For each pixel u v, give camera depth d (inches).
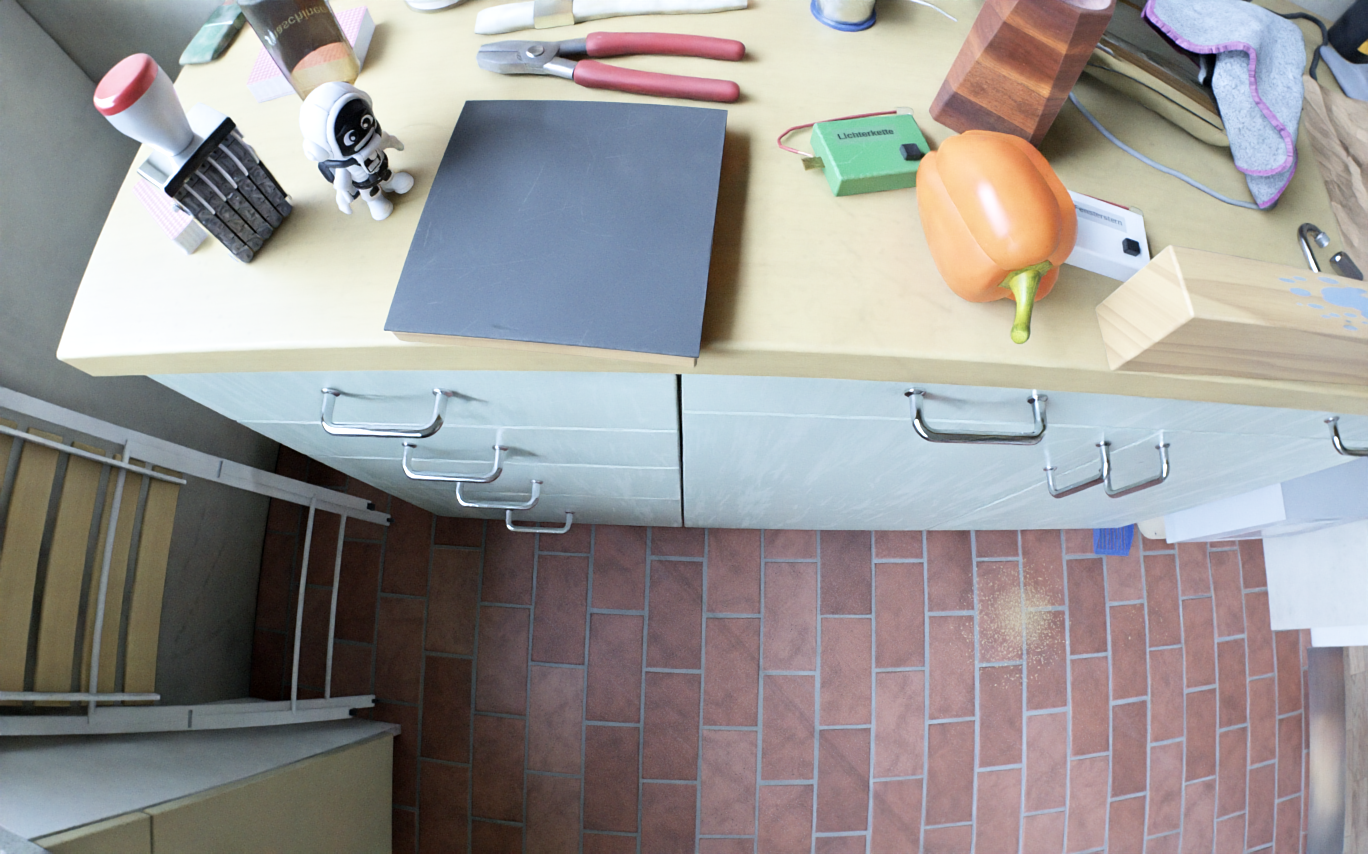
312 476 45.66
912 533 44.32
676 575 43.66
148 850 15.59
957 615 42.64
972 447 20.52
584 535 44.44
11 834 11.13
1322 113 14.39
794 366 12.43
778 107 13.40
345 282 12.15
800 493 28.95
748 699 41.17
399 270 12.20
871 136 12.35
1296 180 13.49
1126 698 40.27
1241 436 17.90
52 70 20.29
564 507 34.91
